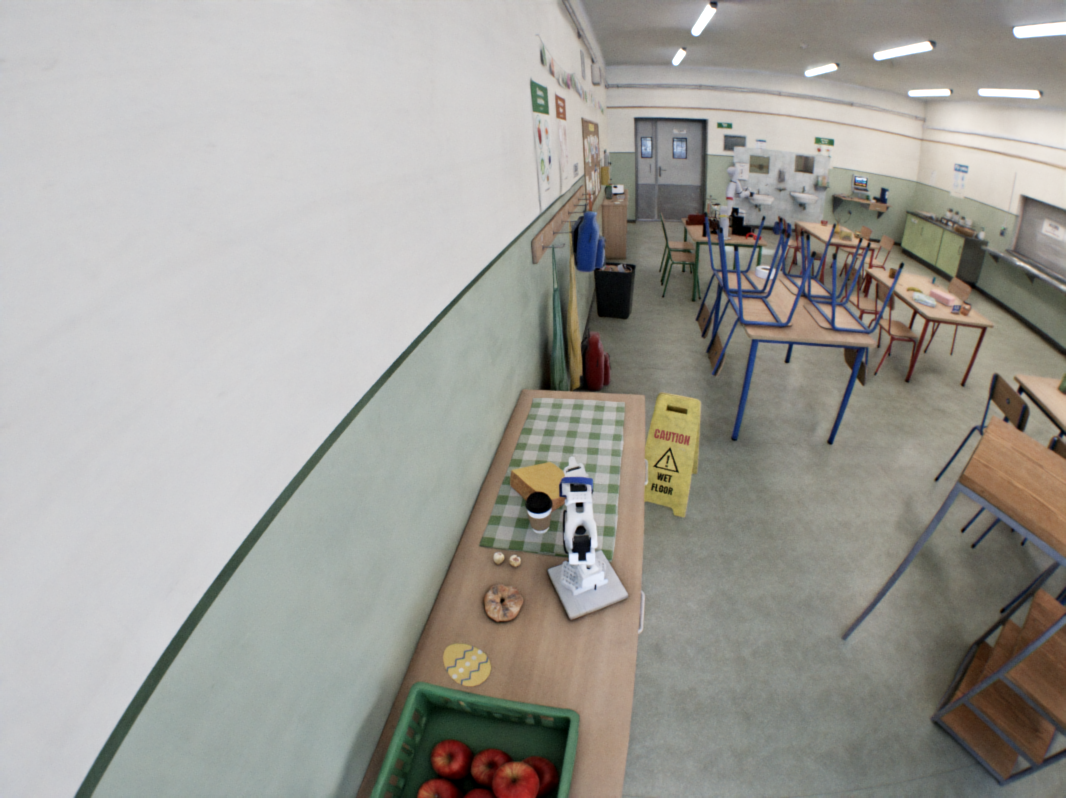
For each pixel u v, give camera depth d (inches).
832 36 123.51
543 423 58.51
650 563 75.92
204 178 13.07
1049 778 21.57
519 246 60.59
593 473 49.71
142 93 9.37
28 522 7.40
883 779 35.39
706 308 119.03
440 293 36.15
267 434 18.15
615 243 232.32
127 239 10.43
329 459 22.87
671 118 279.28
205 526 14.47
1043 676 25.66
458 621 35.30
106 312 10.08
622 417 58.08
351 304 24.10
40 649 6.92
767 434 102.46
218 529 15.13
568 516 33.92
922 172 228.92
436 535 37.65
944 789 30.05
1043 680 25.28
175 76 10.39
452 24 31.67
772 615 62.86
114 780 7.76
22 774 4.67
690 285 195.23
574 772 23.89
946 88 149.61
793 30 128.03
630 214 318.58
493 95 44.57
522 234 61.85
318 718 20.19
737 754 45.19
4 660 5.64
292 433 19.85
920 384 113.07
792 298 100.65
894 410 103.90
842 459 91.23
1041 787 21.37
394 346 29.39
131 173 9.97
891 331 114.19
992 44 68.93
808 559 70.68
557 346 79.30
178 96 10.83
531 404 62.62
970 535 64.67
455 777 22.47
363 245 24.62
